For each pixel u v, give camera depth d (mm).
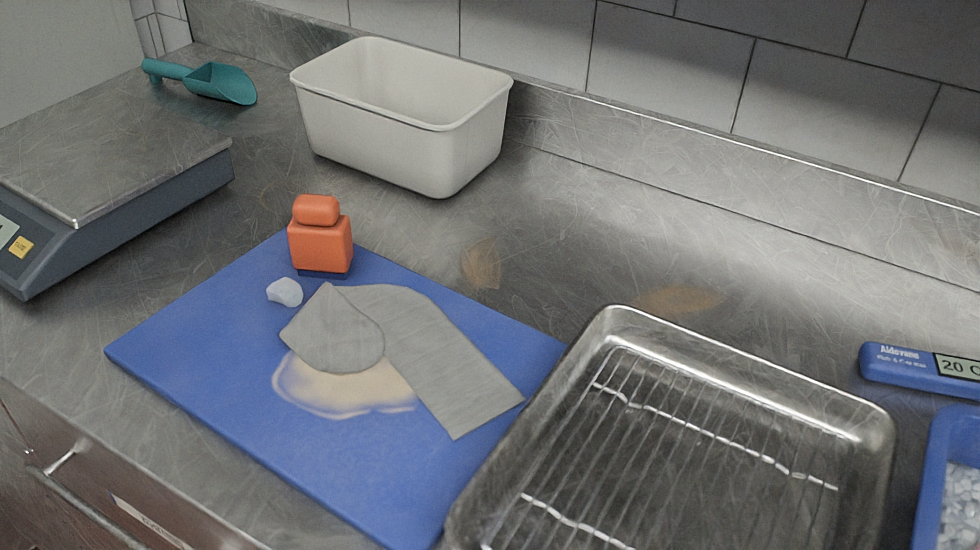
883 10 763
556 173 1023
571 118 1012
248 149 1045
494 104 952
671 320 803
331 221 761
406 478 623
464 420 669
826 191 884
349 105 927
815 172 878
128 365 708
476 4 1011
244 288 799
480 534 596
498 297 823
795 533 607
